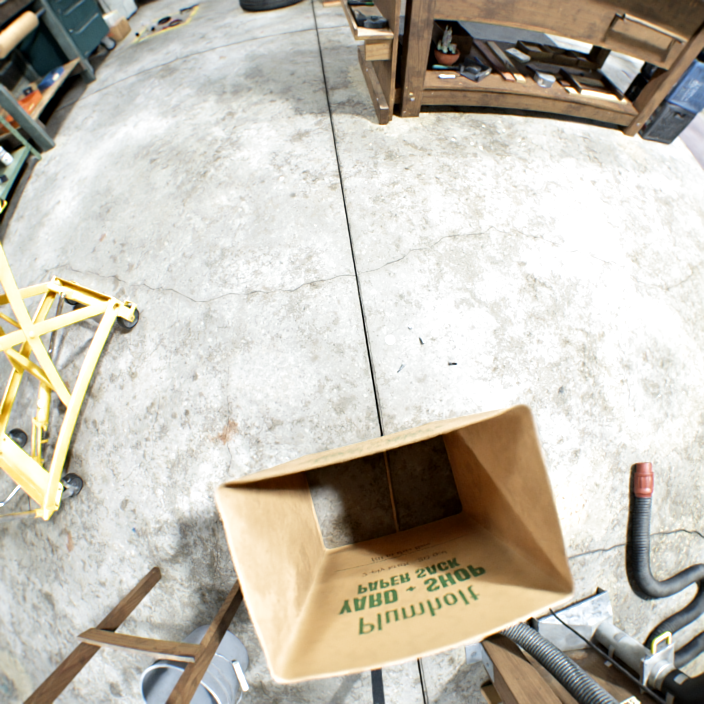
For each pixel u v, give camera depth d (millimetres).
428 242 1026
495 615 318
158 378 894
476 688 627
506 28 1629
